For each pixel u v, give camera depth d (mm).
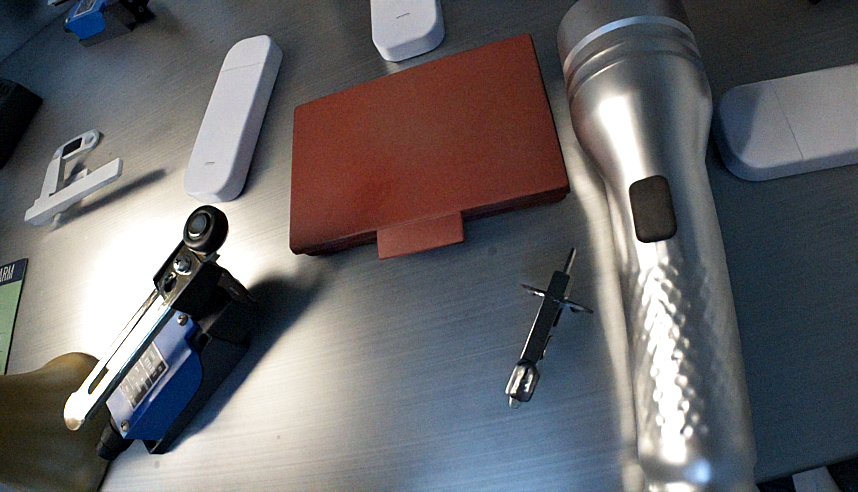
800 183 141
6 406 180
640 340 122
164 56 299
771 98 142
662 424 113
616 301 152
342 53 235
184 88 277
